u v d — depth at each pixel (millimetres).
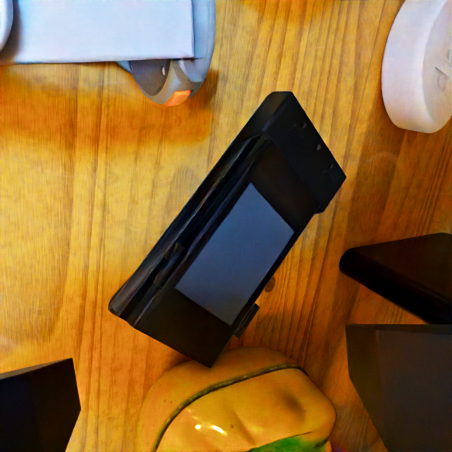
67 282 170
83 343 184
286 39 184
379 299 304
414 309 218
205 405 160
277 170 167
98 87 149
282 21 179
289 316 255
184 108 170
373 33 209
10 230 151
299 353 275
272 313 246
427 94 204
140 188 172
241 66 177
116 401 206
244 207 161
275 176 167
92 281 176
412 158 264
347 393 330
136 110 160
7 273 156
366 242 270
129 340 197
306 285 253
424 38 195
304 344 274
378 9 206
